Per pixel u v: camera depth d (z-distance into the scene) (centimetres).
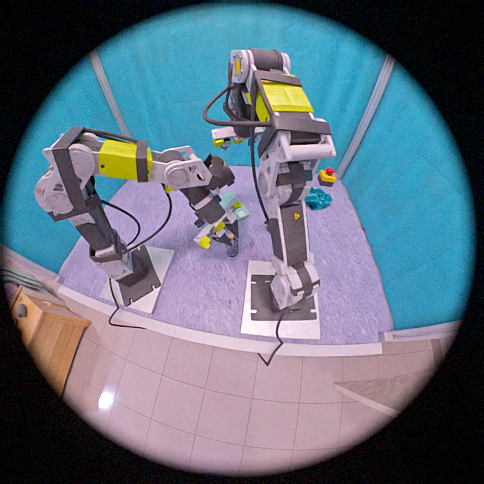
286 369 82.2
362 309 36.9
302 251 26.4
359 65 33.3
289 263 26.3
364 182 53.8
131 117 60.6
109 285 40.9
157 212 60.4
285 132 14.9
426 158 26.0
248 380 79.3
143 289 39.7
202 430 61.2
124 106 55.6
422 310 25.3
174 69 43.8
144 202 64.6
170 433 58.6
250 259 47.5
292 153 15.3
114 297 37.7
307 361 84.0
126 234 54.1
